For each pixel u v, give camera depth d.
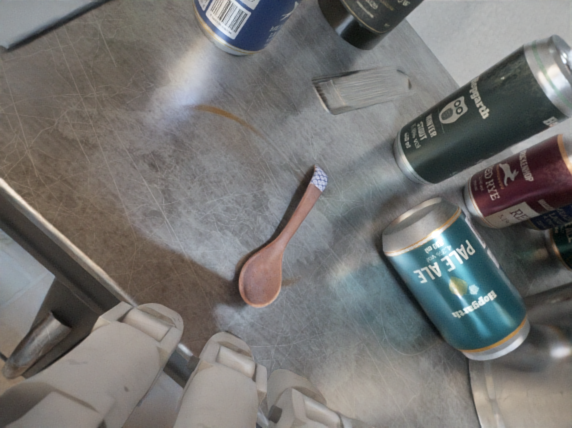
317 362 0.244
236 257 0.239
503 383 0.297
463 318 0.277
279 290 0.234
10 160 0.188
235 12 0.264
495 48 0.551
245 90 0.298
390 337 0.288
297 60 0.350
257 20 0.269
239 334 0.222
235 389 0.069
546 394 0.269
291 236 0.253
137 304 0.197
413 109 0.441
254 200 0.264
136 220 0.212
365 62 0.419
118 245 0.202
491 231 0.438
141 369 0.062
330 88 0.363
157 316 0.089
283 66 0.336
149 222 0.216
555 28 0.506
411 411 0.273
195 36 0.289
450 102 0.331
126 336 0.067
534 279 0.455
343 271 0.286
